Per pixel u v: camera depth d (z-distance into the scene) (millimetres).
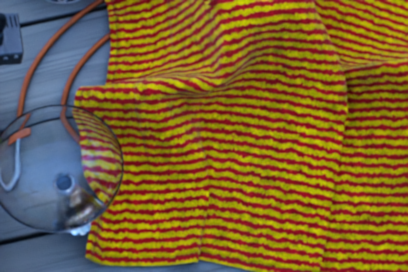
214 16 952
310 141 995
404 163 995
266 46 965
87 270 980
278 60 974
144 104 958
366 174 1000
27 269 980
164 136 970
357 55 1039
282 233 978
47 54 1057
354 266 974
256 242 981
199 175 987
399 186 997
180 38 1013
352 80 1003
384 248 980
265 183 992
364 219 991
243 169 1002
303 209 983
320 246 968
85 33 1064
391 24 1056
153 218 992
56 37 1057
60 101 1039
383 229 987
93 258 961
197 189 988
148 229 989
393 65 971
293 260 966
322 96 985
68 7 1075
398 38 1047
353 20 1057
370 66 985
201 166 987
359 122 1016
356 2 1065
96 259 965
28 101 1039
